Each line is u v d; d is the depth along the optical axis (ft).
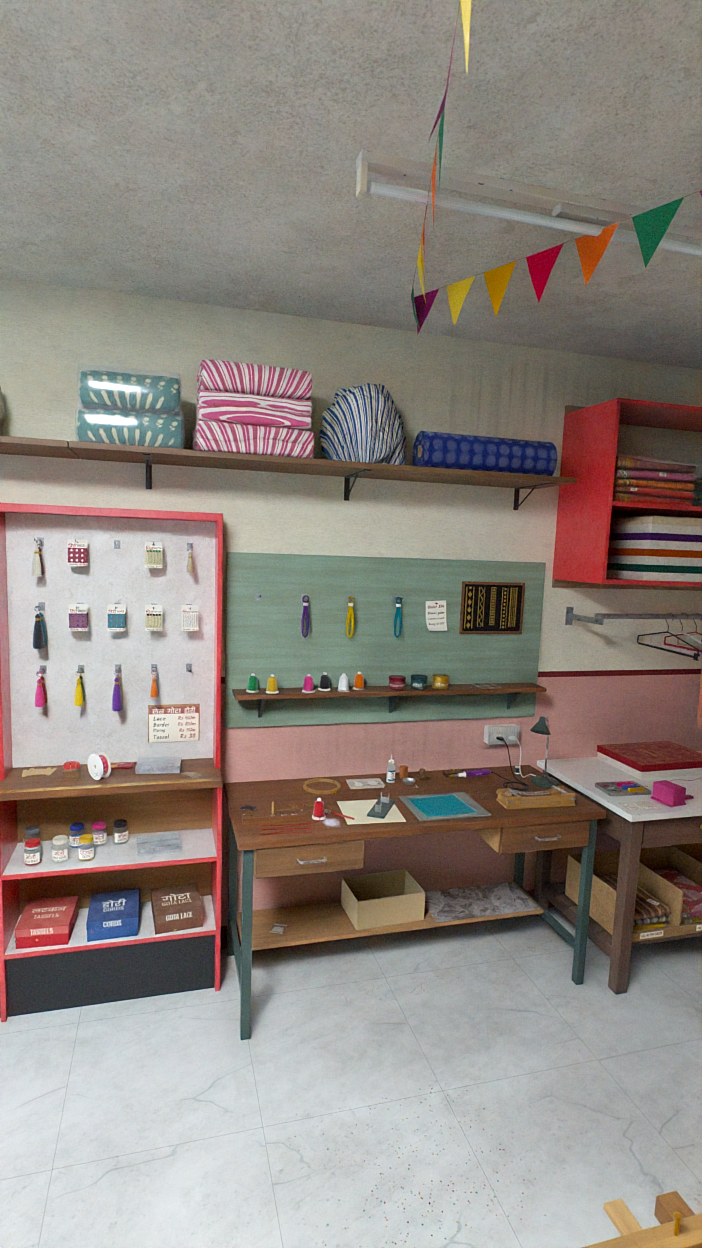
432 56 4.139
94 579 8.556
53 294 8.063
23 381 8.098
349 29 3.948
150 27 3.987
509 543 10.140
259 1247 5.616
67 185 5.799
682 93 4.387
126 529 8.582
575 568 9.819
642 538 9.519
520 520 10.140
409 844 10.352
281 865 7.759
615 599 10.781
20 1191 6.023
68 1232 5.681
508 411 9.854
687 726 11.511
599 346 9.674
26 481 8.250
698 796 9.369
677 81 4.279
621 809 8.783
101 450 7.492
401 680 9.521
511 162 5.225
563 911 10.287
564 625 10.589
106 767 8.236
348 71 4.295
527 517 10.165
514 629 10.260
